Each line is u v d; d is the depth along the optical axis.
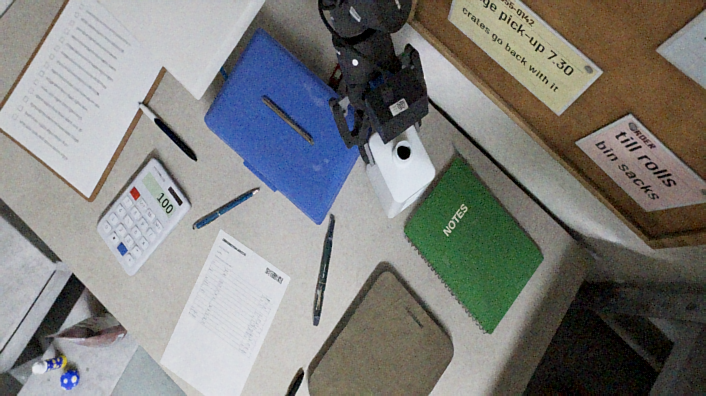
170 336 0.834
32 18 0.904
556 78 0.553
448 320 0.835
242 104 0.798
